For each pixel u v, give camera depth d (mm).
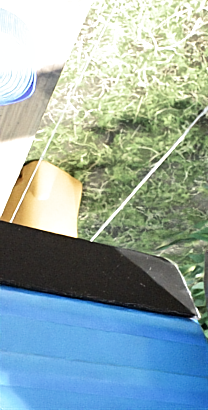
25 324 89
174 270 126
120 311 102
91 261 114
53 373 81
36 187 1821
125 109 1637
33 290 98
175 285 120
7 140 427
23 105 387
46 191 1826
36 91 374
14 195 1839
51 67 352
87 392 81
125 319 100
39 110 394
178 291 118
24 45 304
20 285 97
